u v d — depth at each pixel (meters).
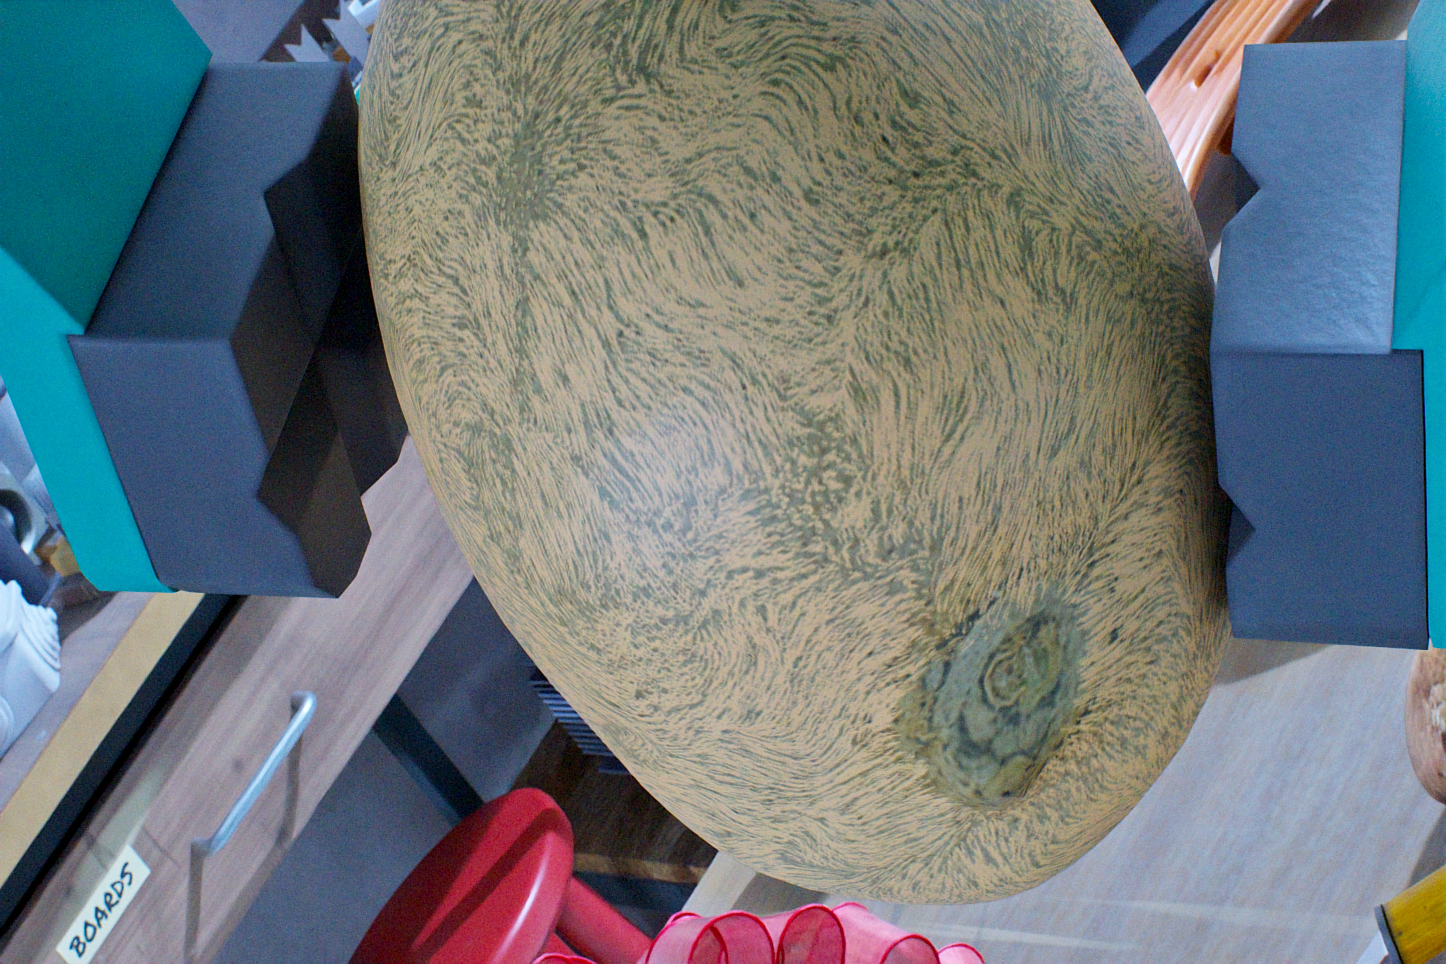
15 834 1.615
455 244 0.120
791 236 0.110
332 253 0.139
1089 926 0.546
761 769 0.121
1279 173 0.120
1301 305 0.114
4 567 1.910
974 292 0.111
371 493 1.789
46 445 0.136
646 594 0.115
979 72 0.114
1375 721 0.515
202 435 0.133
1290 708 0.541
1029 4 0.119
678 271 0.111
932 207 0.111
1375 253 0.115
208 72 0.142
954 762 0.120
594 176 0.114
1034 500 0.114
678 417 0.112
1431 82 0.116
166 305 0.131
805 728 0.118
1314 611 0.121
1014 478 0.113
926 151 0.111
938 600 0.114
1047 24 0.119
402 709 2.510
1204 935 0.513
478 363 0.119
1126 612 0.121
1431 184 0.112
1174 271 0.122
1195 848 0.535
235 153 0.137
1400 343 0.110
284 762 1.748
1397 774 0.498
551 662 0.125
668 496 0.113
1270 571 0.120
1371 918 0.476
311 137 0.137
